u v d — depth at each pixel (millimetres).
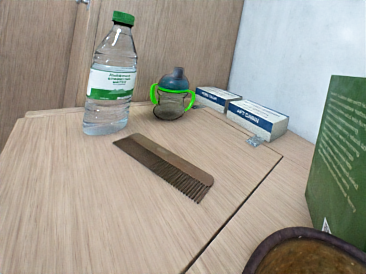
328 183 149
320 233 92
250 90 583
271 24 541
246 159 254
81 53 330
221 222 148
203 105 482
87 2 325
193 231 136
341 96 159
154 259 113
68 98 441
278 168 248
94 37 320
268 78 518
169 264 112
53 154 188
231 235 139
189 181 184
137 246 119
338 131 151
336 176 138
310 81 399
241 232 143
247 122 371
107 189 158
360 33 325
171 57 464
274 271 88
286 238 87
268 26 552
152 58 420
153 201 155
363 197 102
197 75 557
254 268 70
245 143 305
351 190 115
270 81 509
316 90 383
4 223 116
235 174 215
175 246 123
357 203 106
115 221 132
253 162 250
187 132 302
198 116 391
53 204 135
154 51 421
